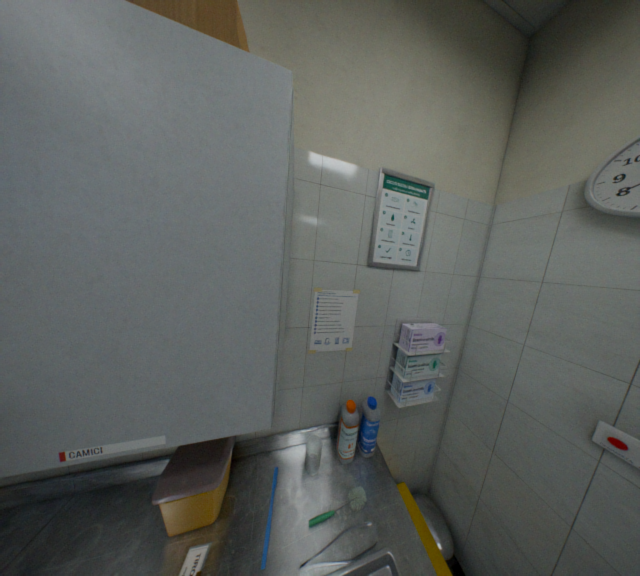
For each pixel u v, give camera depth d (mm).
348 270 584
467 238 713
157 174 167
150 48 151
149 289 180
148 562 365
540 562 522
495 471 652
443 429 879
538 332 566
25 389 166
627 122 433
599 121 475
